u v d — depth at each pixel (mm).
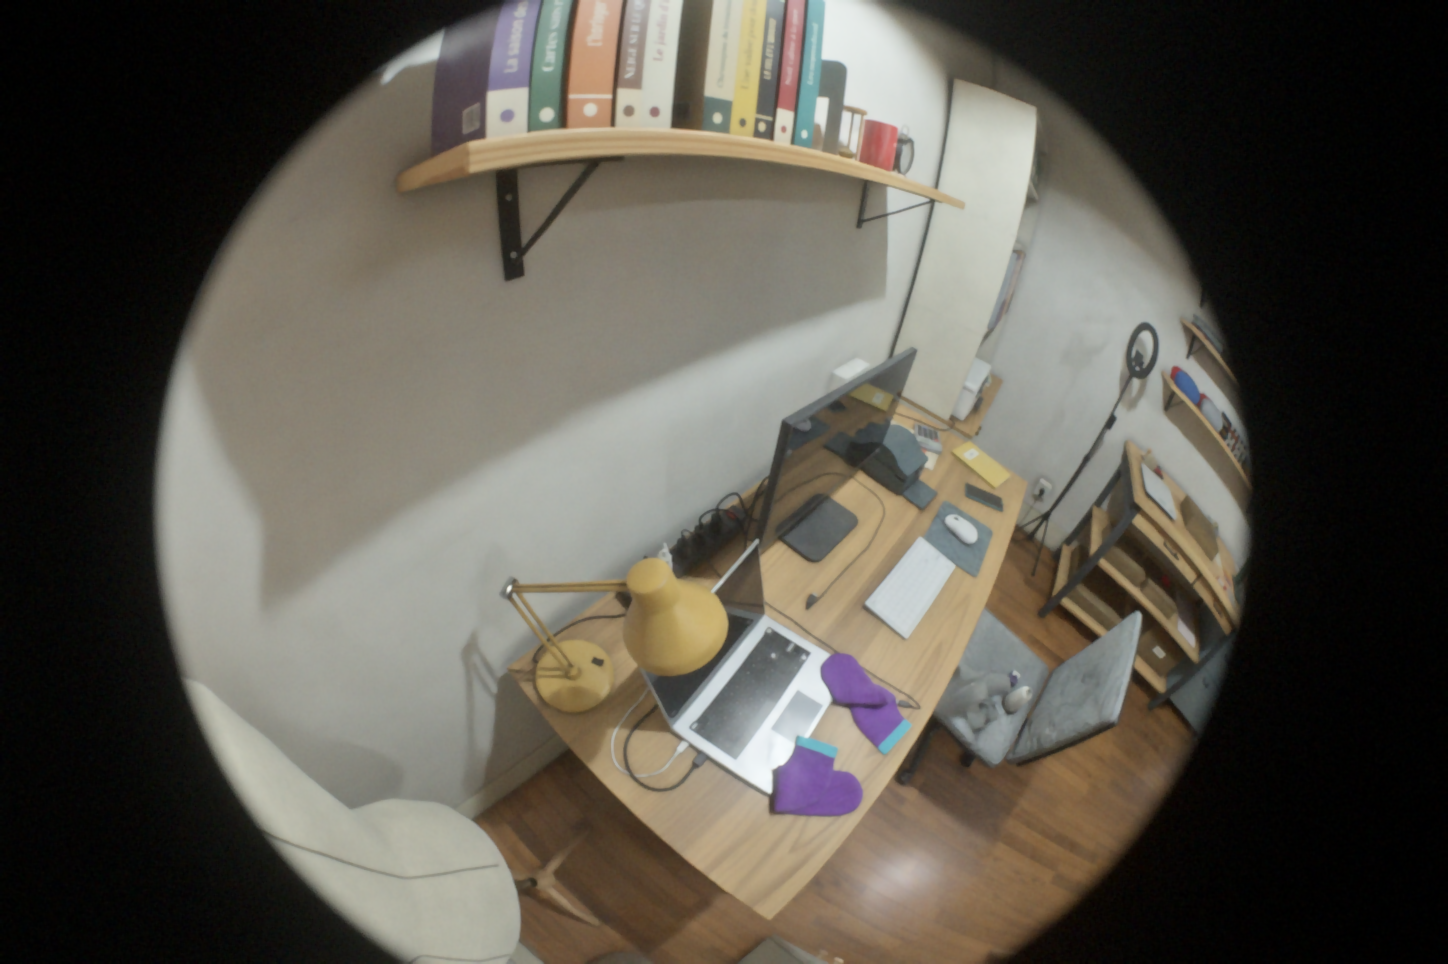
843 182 728
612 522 841
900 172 705
